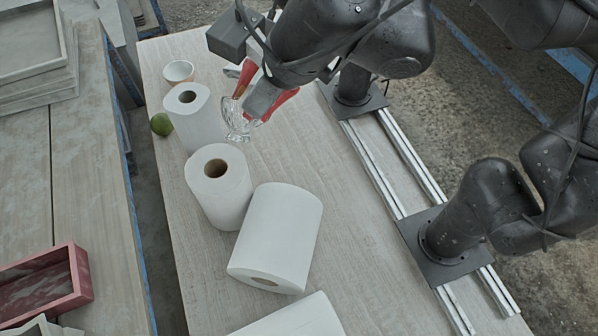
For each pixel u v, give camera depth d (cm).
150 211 122.1
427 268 80.1
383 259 84.9
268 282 76.2
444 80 231.1
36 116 92.3
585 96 46.8
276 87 43.0
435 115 214.6
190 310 78.2
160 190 126.6
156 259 113.0
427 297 80.1
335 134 105.3
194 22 262.5
